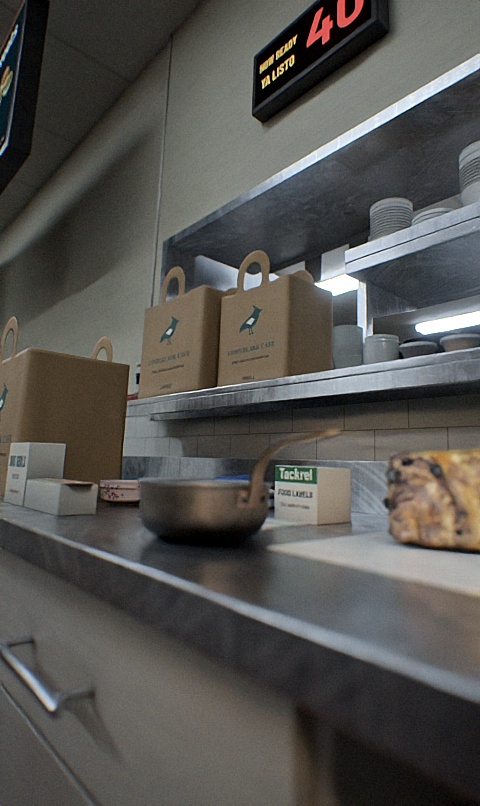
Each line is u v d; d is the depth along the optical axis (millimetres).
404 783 311
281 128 1331
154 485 505
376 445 960
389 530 541
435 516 495
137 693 382
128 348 1831
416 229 968
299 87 1254
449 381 733
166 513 491
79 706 449
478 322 5266
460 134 1107
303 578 366
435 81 978
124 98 2227
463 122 1052
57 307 2502
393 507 518
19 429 969
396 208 1073
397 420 934
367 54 1131
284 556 452
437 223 935
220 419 1347
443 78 965
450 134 1108
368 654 225
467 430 830
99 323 2069
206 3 1764
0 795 559
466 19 948
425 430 888
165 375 1429
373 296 1133
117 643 415
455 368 729
